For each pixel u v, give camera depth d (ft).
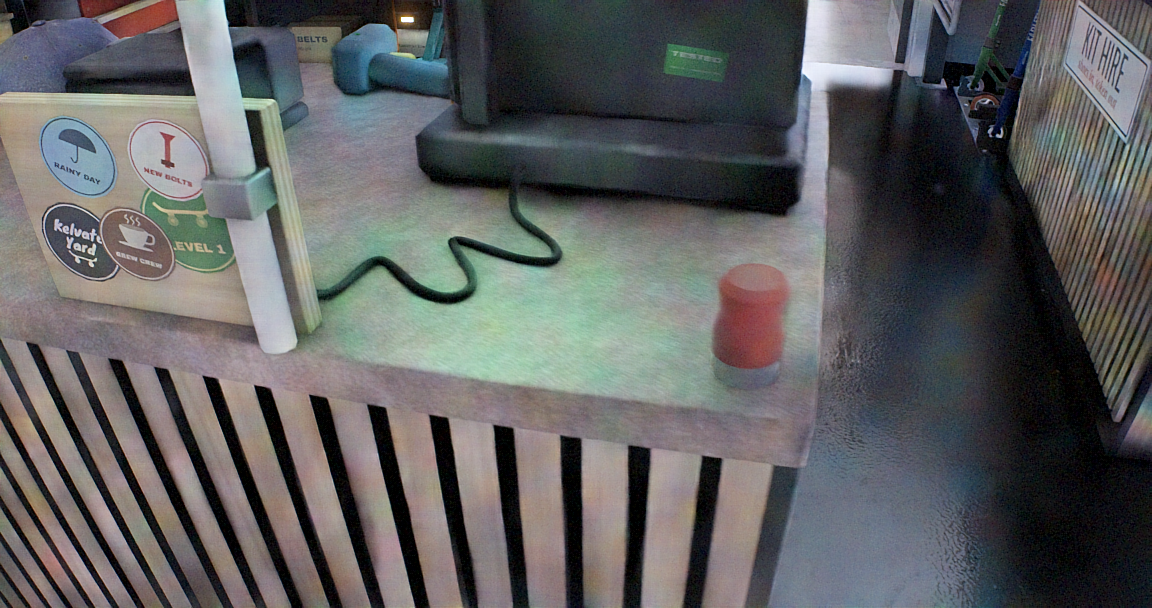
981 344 6.578
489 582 2.041
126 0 10.075
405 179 2.407
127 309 1.845
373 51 2.972
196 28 1.311
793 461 1.547
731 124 2.271
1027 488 5.193
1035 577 4.570
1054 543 4.779
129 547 2.444
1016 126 8.872
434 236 2.108
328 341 1.729
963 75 12.373
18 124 1.621
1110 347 5.594
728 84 2.194
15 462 2.349
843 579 4.660
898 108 11.297
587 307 1.821
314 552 2.195
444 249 2.051
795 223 2.135
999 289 7.280
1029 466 5.366
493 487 1.829
